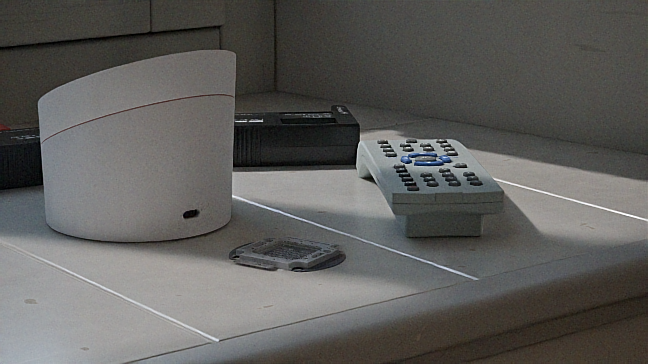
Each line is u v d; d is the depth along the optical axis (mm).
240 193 908
